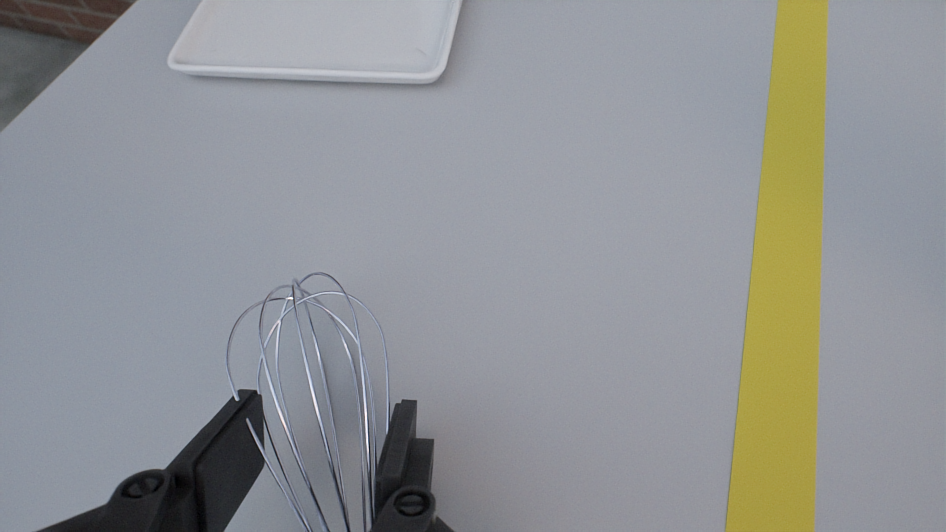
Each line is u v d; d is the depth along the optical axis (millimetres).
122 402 201
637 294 204
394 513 118
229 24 309
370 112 270
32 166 273
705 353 190
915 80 248
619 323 199
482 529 167
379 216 235
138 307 222
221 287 224
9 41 1731
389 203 239
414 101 272
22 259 241
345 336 207
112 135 279
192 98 289
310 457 184
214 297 221
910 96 243
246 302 219
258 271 226
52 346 216
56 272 236
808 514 161
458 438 183
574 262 214
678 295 203
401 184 244
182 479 129
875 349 185
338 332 201
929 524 157
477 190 238
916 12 272
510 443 180
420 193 240
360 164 252
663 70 267
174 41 318
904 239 206
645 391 185
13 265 240
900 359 183
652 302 202
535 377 191
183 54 292
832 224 212
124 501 117
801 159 230
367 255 225
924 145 228
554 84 269
